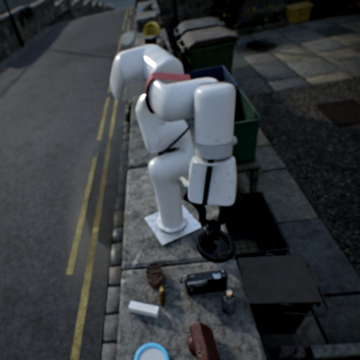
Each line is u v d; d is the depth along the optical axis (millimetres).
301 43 5386
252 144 2029
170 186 1024
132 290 1008
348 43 4952
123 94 848
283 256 1638
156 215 1247
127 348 862
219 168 588
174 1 6226
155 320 912
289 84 4185
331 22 6007
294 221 2323
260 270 1598
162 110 588
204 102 525
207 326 823
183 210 1239
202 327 792
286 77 4385
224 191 610
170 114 584
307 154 2924
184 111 585
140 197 1378
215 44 2922
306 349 1572
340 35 5319
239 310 887
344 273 1918
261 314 1551
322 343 1634
